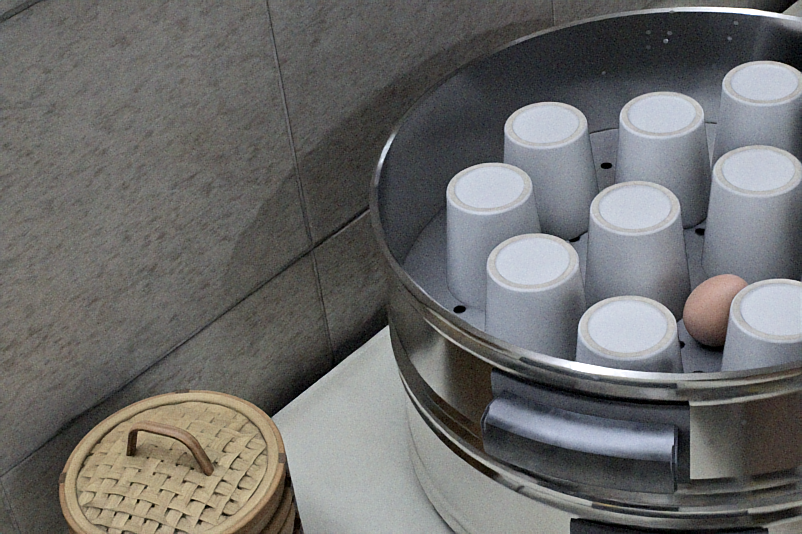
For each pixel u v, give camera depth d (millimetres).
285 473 1037
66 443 1114
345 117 1208
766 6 1628
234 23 1088
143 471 1032
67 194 1033
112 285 1092
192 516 1004
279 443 1049
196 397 1092
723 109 1179
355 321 1309
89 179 1042
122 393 1138
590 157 1168
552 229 1177
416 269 1177
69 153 1022
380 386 1267
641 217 1067
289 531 1049
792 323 968
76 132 1020
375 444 1217
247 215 1167
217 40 1082
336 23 1163
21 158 995
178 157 1094
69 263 1056
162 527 1002
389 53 1219
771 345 958
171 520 1003
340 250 1261
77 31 992
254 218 1173
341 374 1283
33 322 1051
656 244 1057
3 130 977
